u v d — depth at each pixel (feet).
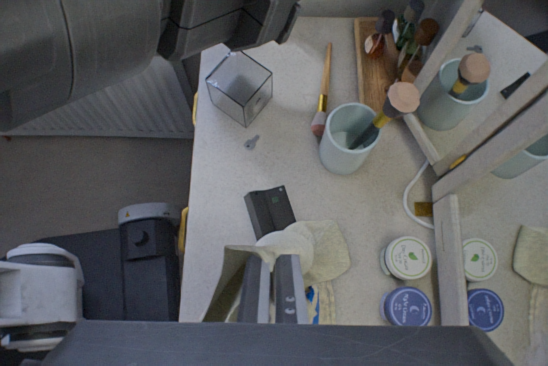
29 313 2.222
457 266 1.760
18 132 4.450
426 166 2.198
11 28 0.316
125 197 4.779
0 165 4.900
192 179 2.210
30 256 2.427
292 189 2.188
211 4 0.597
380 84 2.326
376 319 2.010
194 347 0.274
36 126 4.301
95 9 0.452
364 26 2.420
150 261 3.951
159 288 3.884
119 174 4.853
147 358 0.264
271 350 0.272
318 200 2.170
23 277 2.234
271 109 2.313
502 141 1.406
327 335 0.285
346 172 2.159
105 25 0.472
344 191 2.182
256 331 0.289
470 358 0.263
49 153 4.932
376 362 0.262
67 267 2.548
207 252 2.102
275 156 2.238
